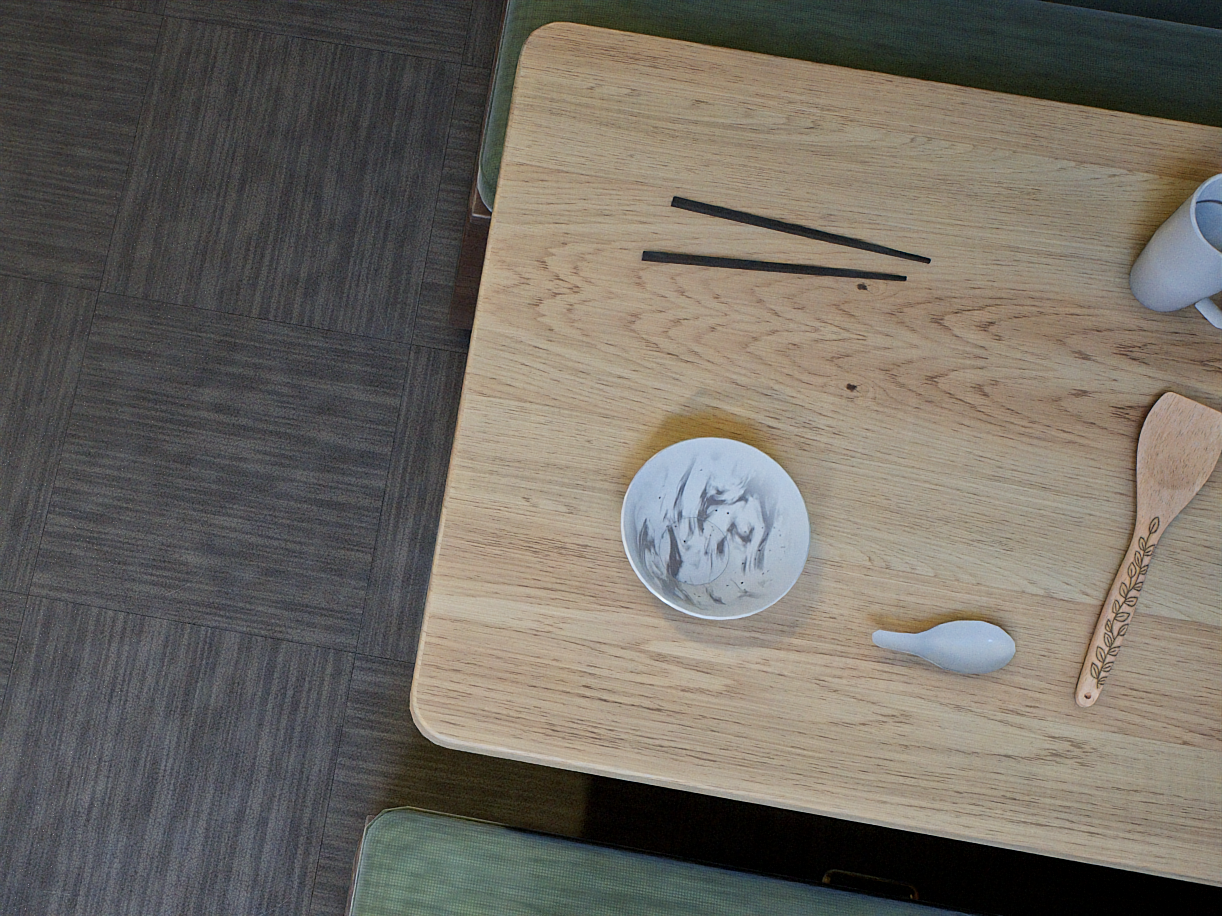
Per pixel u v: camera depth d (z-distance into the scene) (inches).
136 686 70.03
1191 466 41.49
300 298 74.55
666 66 44.56
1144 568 40.43
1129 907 67.92
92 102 76.99
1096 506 41.48
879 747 39.92
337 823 68.62
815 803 39.57
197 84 77.25
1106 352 42.53
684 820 68.72
